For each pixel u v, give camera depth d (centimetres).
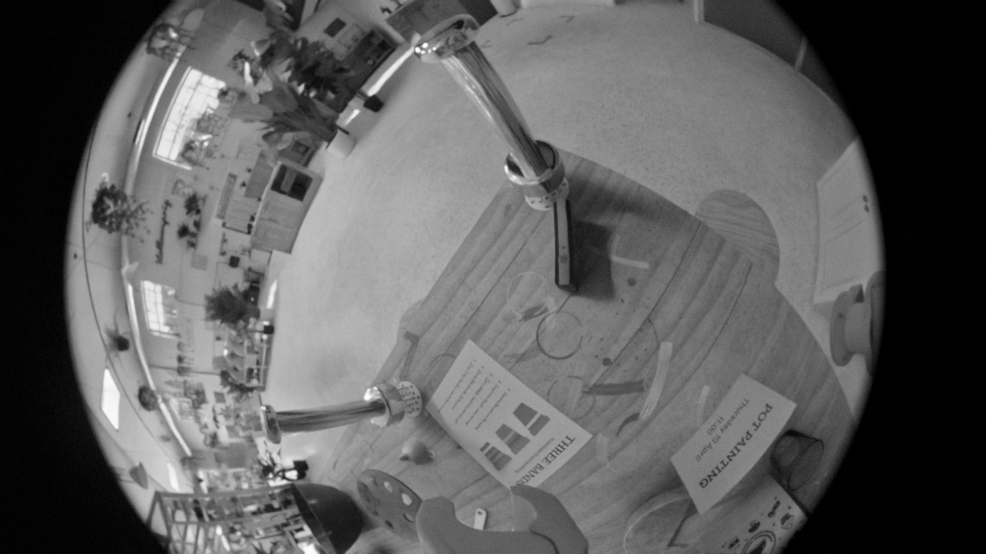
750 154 48.6
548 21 134.1
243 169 228.5
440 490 29.1
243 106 117.1
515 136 18.6
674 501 10.9
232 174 216.5
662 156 79.6
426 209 154.2
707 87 59.2
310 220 304.1
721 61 45.9
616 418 20.1
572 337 24.9
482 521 23.3
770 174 41.4
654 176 81.7
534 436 24.3
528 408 25.6
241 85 204.9
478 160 138.5
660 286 20.5
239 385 330.8
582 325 24.6
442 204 147.0
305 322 245.1
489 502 24.6
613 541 13.7
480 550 5.5
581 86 107.6
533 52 134.5
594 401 21.9
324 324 210.8
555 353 25.6
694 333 17.3
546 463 22.5
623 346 21.6
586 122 103.6
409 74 248.0
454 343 33.1
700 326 17.1
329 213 257.7
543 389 25.4
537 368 26.3
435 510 9.7
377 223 184.6
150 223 156.4
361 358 165.5
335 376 185.7
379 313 161.0
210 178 270.8
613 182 25.0
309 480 215.5
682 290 18.9
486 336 30.7
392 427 36.9
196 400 318.0
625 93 91.4
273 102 143.2
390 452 36.2
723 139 58.4
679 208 20.0
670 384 17.7
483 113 16.4
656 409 17.8
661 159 79.9
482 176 134.1
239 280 417.1
